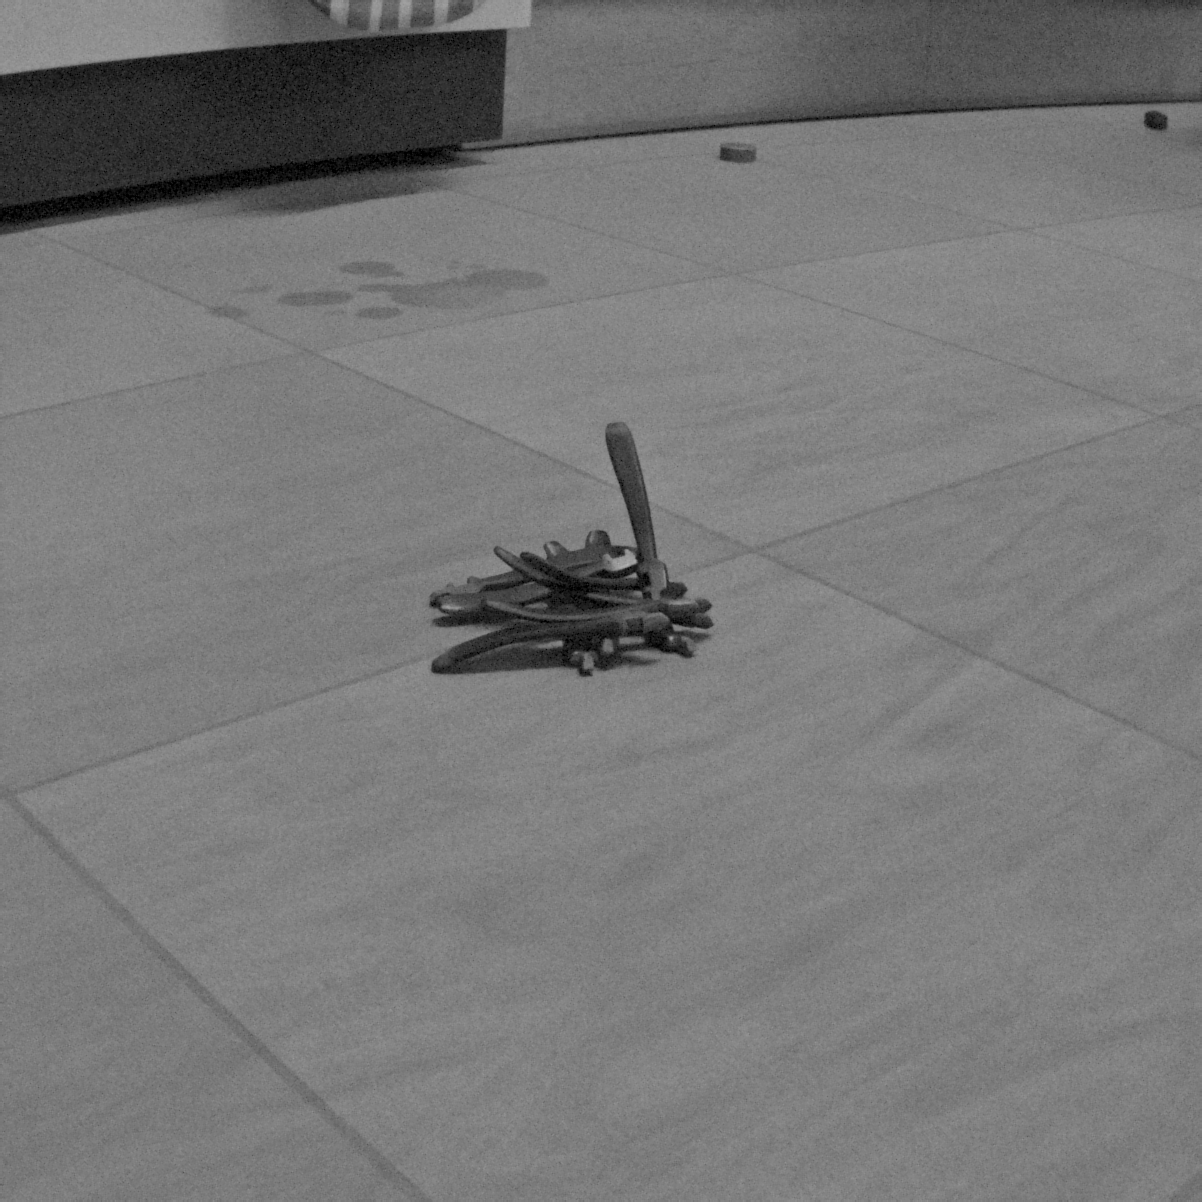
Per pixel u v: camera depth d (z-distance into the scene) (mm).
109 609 590
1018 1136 373
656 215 1200
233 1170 350
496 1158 361
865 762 524
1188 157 1667
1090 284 1108
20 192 1076
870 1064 395
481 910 444
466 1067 388
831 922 447
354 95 1226
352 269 1021
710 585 636
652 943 435
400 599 610
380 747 516
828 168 1413
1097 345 971
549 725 535
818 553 668
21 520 656
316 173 1285
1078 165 1543
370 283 995
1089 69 1937
